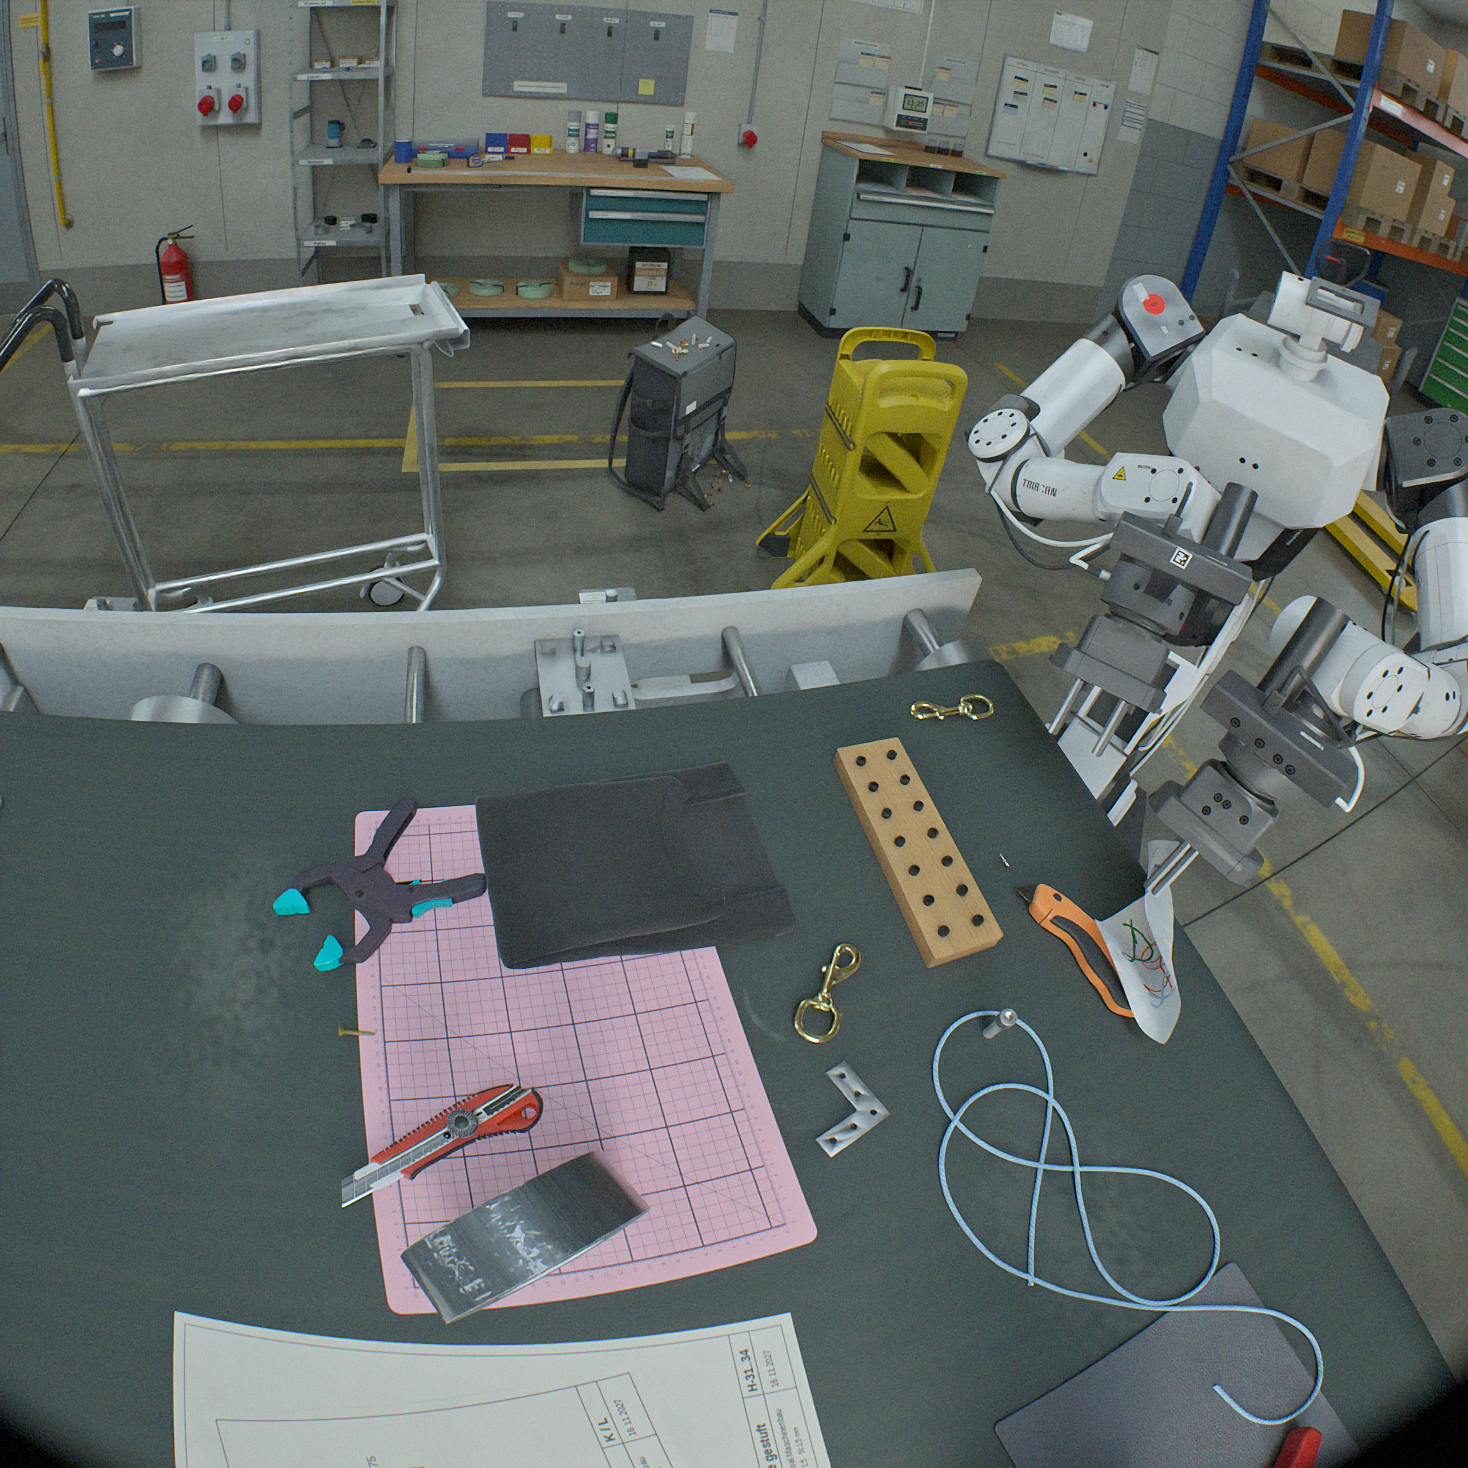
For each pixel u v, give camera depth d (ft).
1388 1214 1.937
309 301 5.086
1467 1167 1.965
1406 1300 0.592
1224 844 1.619
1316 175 13.153
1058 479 2.632
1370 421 2.271
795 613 3.325
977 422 3.123
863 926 1.952
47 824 1.707
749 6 11.682
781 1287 1.023
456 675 3.046
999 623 7.354
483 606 6.819
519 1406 0.701
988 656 3.090
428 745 2.363
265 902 1.736
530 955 1.715
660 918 1.855
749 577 7.656
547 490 8.578
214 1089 1.221
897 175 12.586
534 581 7.220
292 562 5.668
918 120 12.867
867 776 2.382
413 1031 1.507
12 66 8.800
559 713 2.721
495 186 10.232
